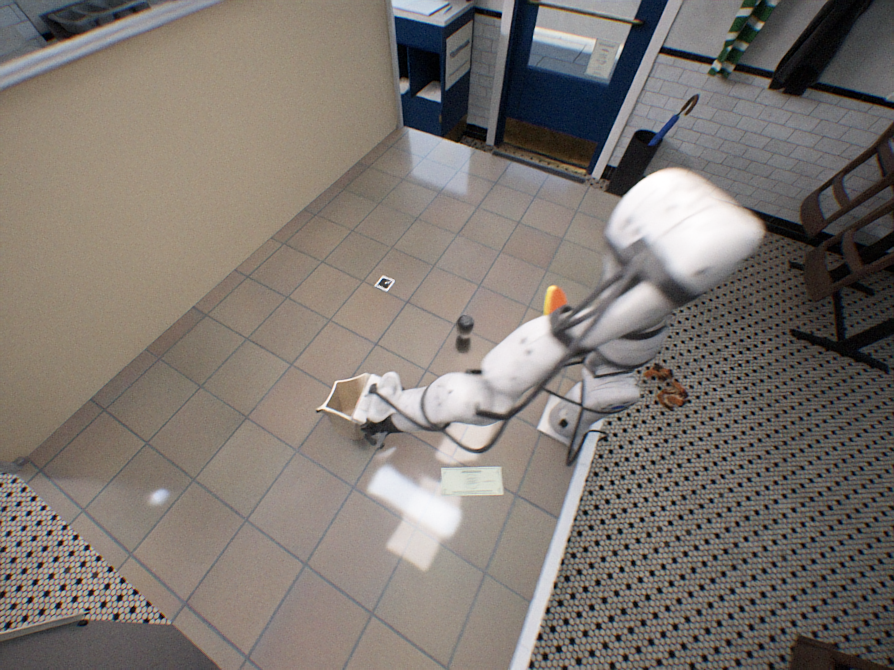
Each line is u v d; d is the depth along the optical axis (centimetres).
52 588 134.4
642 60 207.2
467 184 143.8
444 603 71.4
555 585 138.3
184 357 100.1
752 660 126.5
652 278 28.3
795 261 234.3
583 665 125.6
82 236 76.6
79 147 69.8
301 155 122.1
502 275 118.1
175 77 79.2
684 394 176.2
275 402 93.5
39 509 148.9
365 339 104.2
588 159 277.1
